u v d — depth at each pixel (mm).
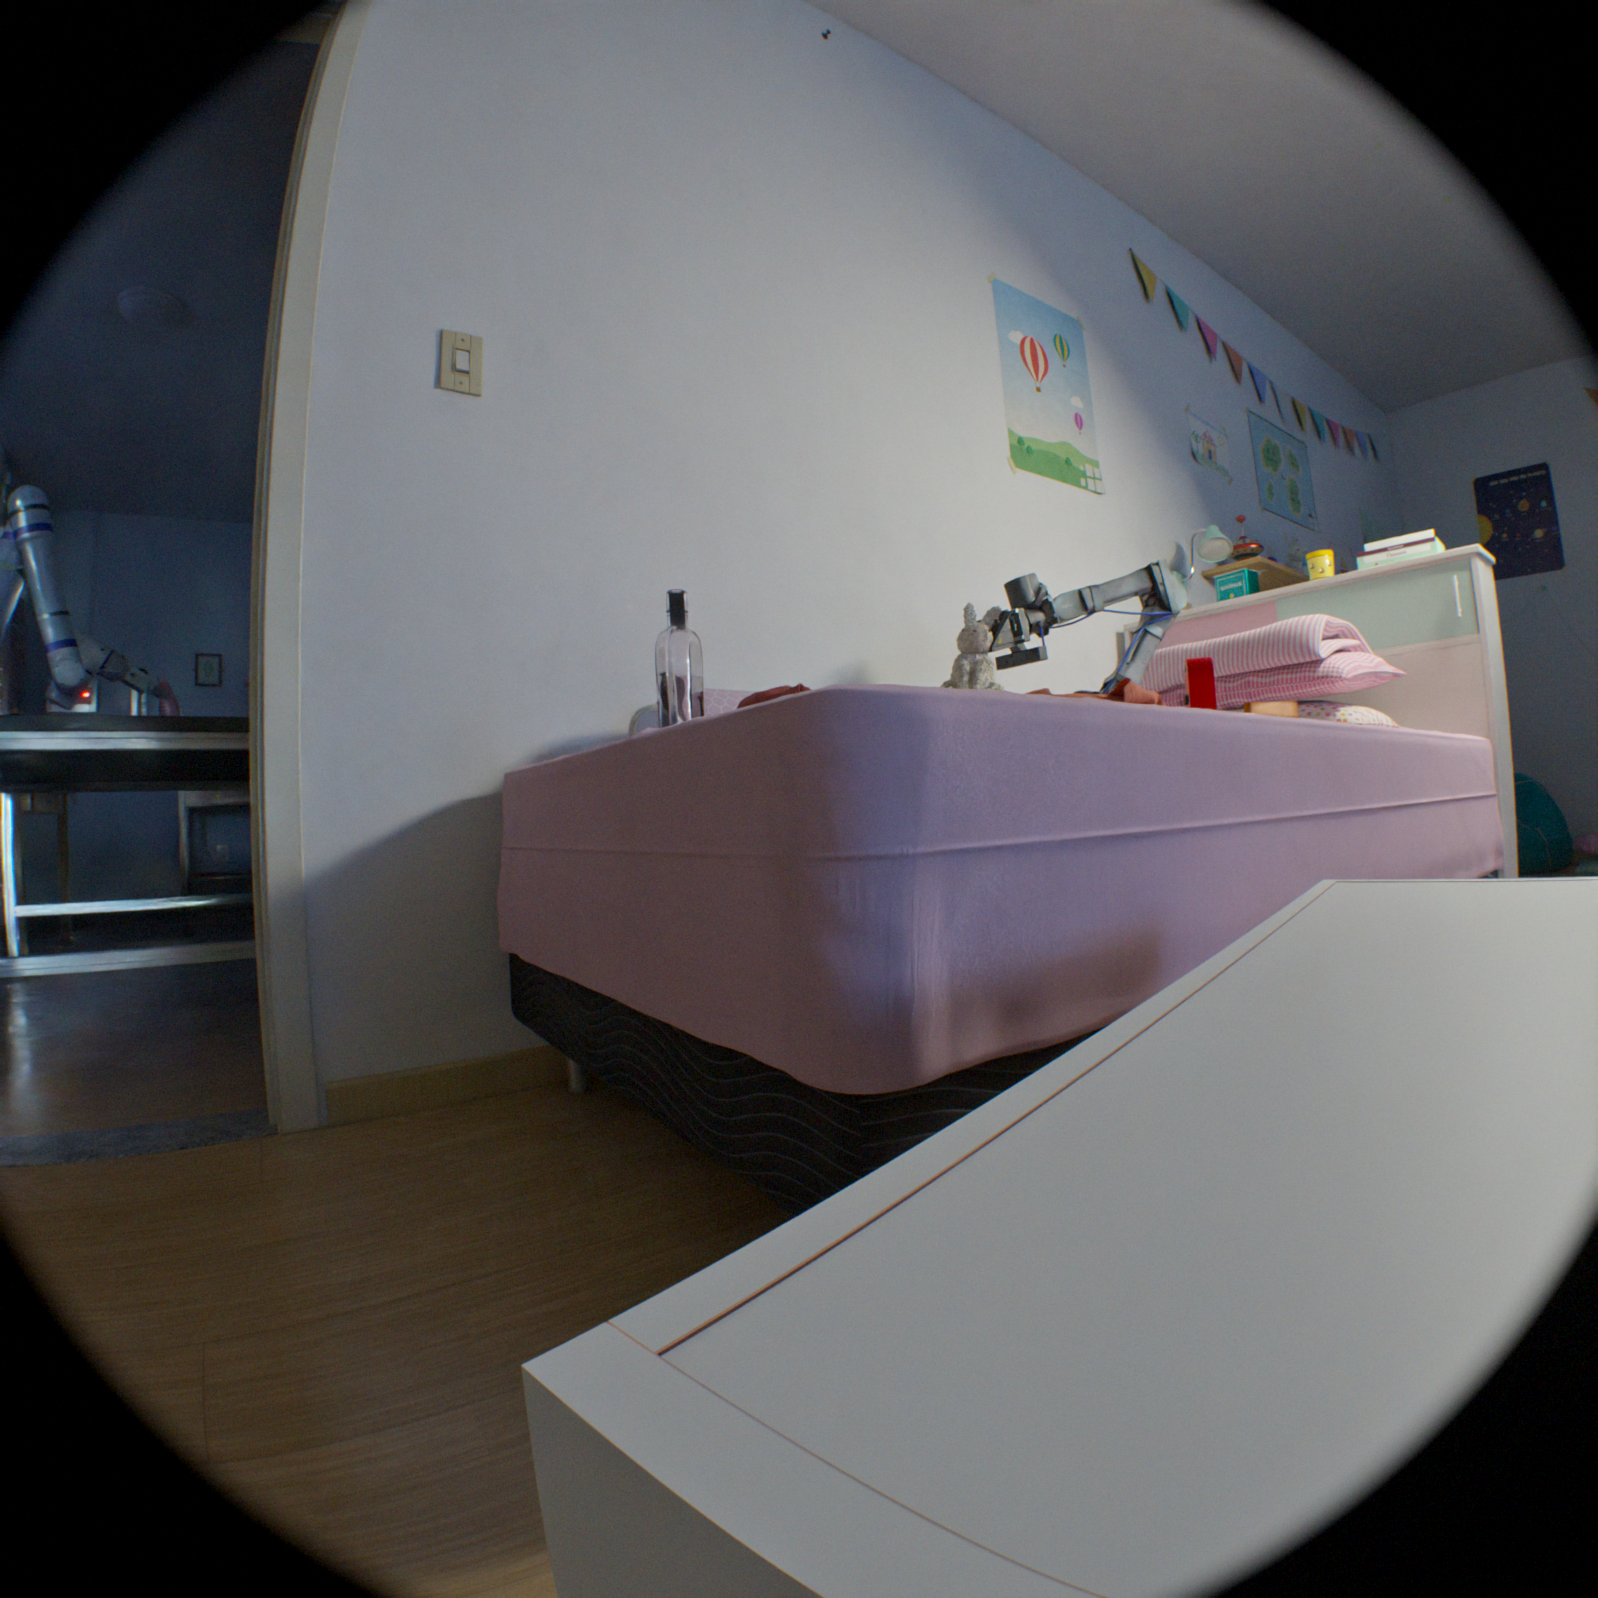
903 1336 115
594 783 924
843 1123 555
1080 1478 84
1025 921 632
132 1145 1044
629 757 836
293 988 1155
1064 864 664
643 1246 824
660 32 1622
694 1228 862
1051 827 657
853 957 545
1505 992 267
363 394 1262
